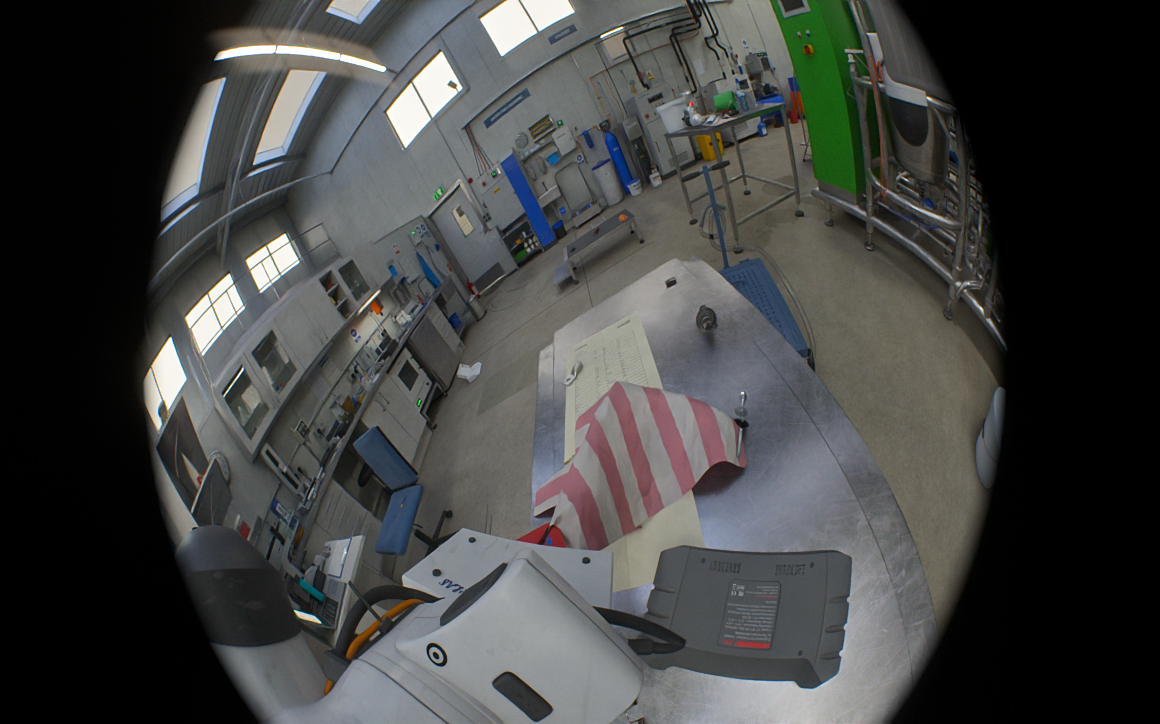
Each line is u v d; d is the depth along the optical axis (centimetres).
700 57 368.2
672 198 362.6
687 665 16.4
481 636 5.7
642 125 410.8
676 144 413.9
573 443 48.0
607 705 5.2
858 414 72.2
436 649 5.4
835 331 102.0
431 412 332.5
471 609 6.1
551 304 332.0
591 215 502.9
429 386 316.8
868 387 73.3
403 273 405.9
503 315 411.6
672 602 20.7
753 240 194.8
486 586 6.7
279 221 371.7
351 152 395.0
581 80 407.0
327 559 95.0
